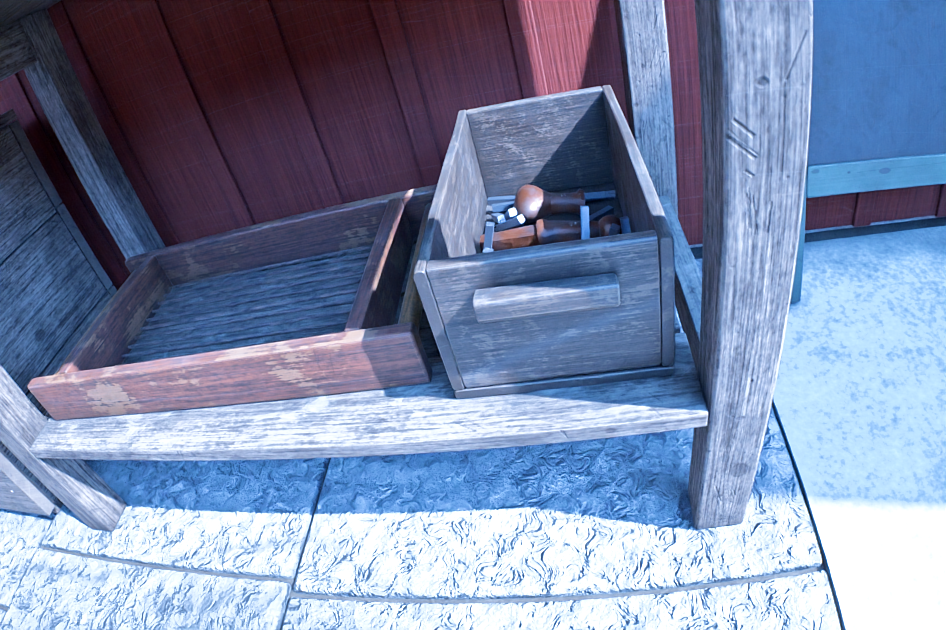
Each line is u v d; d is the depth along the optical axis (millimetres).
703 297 461
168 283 919
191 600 684
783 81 295
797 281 825
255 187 1013
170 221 1078
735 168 335
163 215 1061
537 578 620
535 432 516
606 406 517
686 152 894
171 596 693
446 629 594
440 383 595
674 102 843
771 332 416
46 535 827
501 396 560
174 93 900
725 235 367
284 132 938
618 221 675
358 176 983
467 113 770
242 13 806
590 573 608
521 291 459
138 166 994
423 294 488
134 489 878
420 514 729
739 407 473
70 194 1042
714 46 302
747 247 371
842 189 741
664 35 674
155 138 959
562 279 461
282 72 861
